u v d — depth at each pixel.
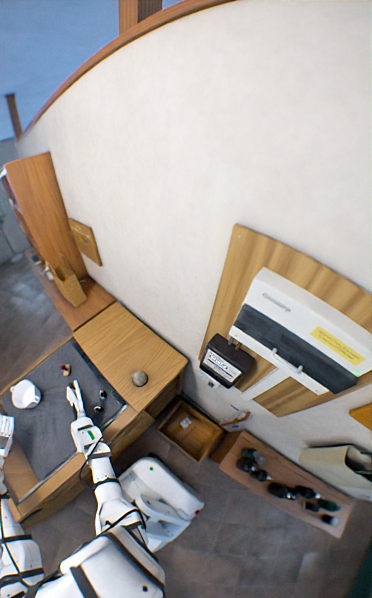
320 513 0.590
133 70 0.195
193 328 0.720
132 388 0.795
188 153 0.293
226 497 1.018
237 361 0.517
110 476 0.416
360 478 0.316
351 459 0.420
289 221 0.261
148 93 0.229
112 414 0.707
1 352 1.728
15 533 0.193
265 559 0.601
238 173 0.265
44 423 0.631
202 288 0.538
